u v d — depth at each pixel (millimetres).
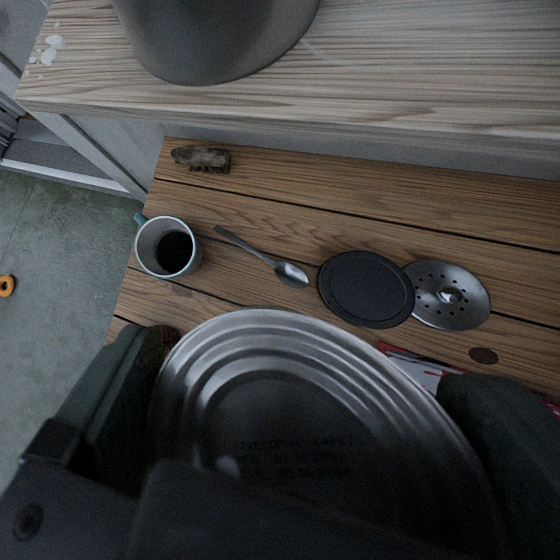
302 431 77
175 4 127
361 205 403
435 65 134
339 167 427
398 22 146
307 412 78
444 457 66
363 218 398
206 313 436
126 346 95
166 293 466
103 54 216
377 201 397
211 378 90
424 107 131
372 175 408
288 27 147
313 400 78
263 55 156
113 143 682
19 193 1620
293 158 454
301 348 83
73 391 81
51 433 69
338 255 354
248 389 85
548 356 304
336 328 79
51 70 232
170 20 136
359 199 406
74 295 1316
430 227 369
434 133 130
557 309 311
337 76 149
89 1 240
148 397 98
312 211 423
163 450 88
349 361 78
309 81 154
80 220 1421
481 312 326
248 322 90
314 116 148
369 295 333
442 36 137
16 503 52
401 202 387
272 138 441
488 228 349
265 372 84
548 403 284
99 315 1246
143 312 470
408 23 144
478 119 123
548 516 50
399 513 66
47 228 1480
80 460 66
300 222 425
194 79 173
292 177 446
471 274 337
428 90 132
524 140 118
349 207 407
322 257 402
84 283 1315
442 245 360
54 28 246
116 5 153
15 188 1643
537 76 120
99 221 1380
